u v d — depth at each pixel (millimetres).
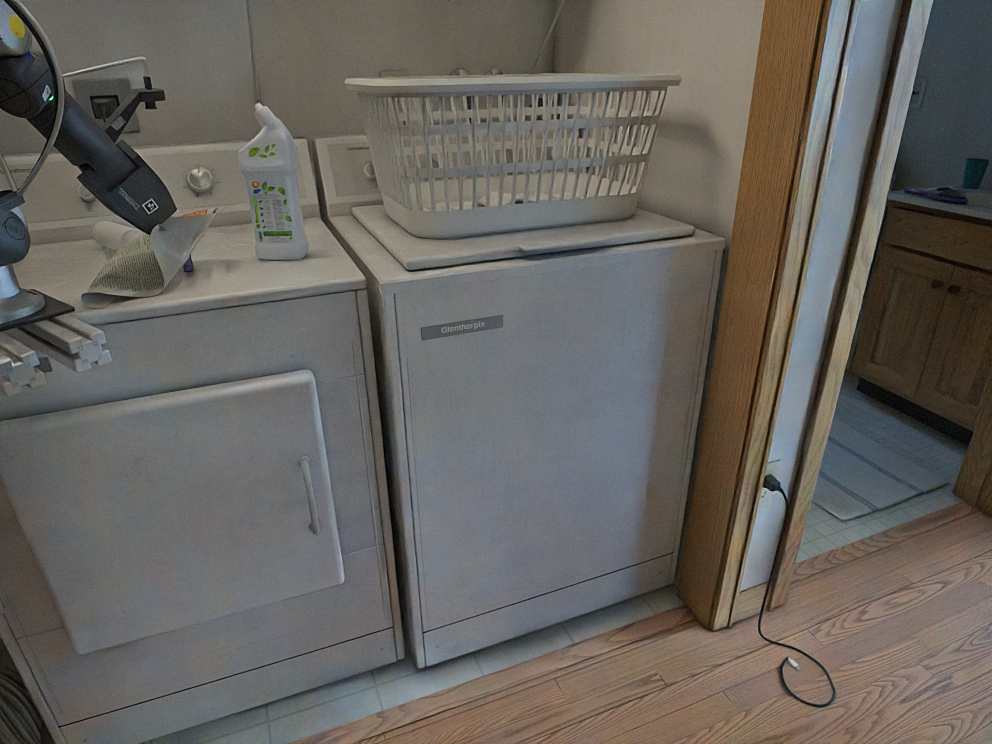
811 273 1171
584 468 1345
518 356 1169
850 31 969
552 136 1647
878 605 1572
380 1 1541
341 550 1244
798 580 1656
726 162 1221
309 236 1295
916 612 1548
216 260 1144
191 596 1108
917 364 2243
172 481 1011
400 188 1149
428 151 1069
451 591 1344
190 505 1039
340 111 1608
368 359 1104
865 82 1041
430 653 1396
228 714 1304
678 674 1406
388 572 1312
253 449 1042
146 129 1466
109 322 923
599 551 1469
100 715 1188
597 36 1545
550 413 1251
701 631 1513
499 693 1371
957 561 1704
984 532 1807
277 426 1041
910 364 2268
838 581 1649
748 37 1115
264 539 1117
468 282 1072
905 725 1281
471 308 1094
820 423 1341
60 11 1321
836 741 1255
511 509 1314
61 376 929
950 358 2135
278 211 1096
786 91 1039
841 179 1106
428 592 1321
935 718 1292
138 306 931
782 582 1538
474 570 1345
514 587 1411
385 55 1594
